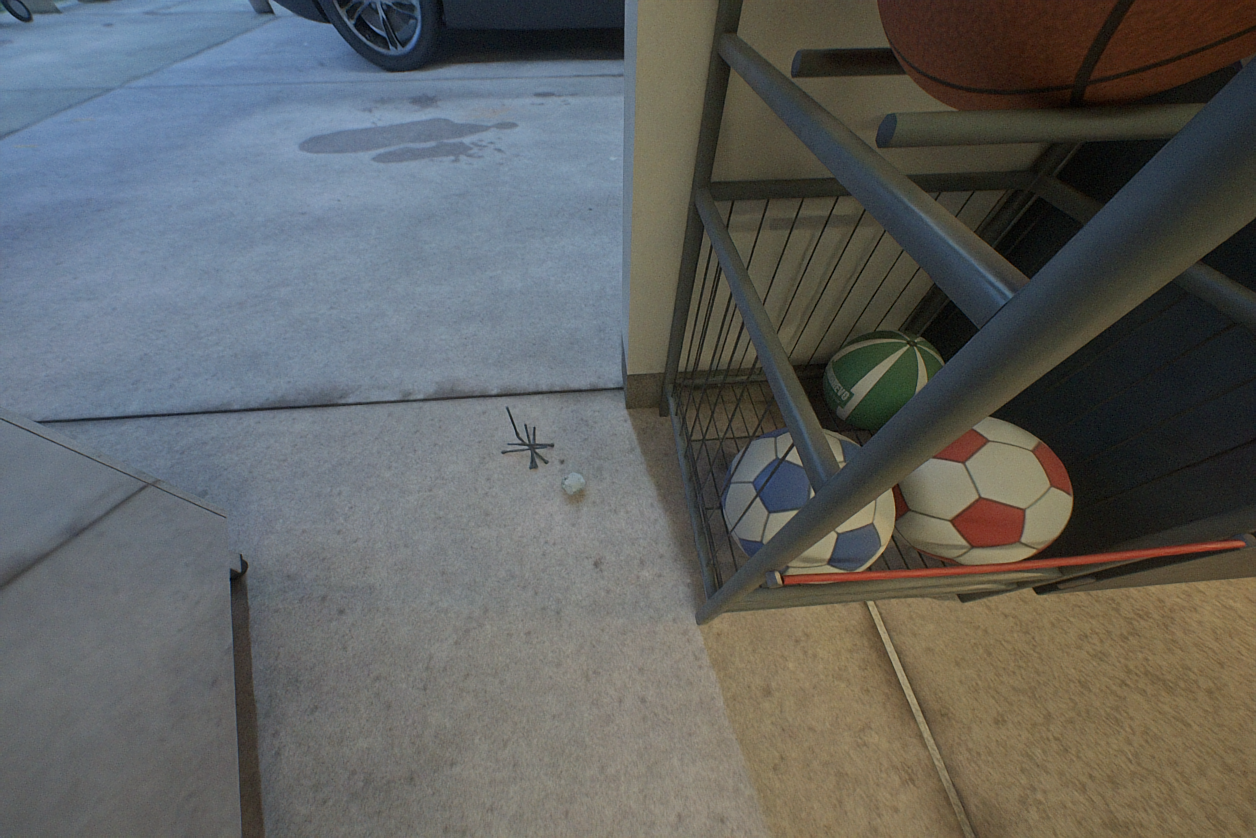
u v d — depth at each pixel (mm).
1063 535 557
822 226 580
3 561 368
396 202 1559
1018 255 593
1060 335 120
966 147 506
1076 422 534
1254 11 151
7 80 2618
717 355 793
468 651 633
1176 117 203
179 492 600
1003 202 571
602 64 2810
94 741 365
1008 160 523
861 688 602
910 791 533
